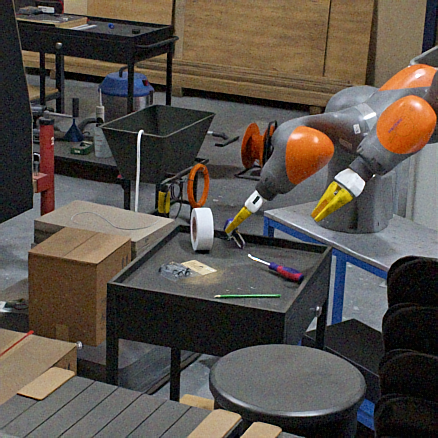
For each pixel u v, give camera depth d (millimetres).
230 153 6877
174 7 9048
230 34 8794
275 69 8695
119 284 2716
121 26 6240
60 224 4055
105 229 4023
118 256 3800
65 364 3555
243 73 8349
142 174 5130
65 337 3763
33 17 6125
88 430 1127
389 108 2677
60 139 6537
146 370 3750
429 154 4662
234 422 1148
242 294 2750
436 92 2691
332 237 3425
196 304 2662
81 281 3674
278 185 2957
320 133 2915
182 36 9092
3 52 3964
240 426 1158
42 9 6404
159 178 5128
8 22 3961
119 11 9199
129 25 6286
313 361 2446
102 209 4239
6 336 3647
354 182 2657
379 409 1810
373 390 3438
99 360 3647
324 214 2688
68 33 5943
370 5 8305
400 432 1818
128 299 2728
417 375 1768
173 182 5010
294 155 2905
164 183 5020
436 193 4696
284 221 3564
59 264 3684
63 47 5981
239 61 8807
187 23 8928
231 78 8197
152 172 5098
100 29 6113
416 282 1724
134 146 5057
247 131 6347
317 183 6339
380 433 1837
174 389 3317
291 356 2465
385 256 3284
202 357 4134
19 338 3636
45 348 3574
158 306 2707
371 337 3677
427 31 8139
